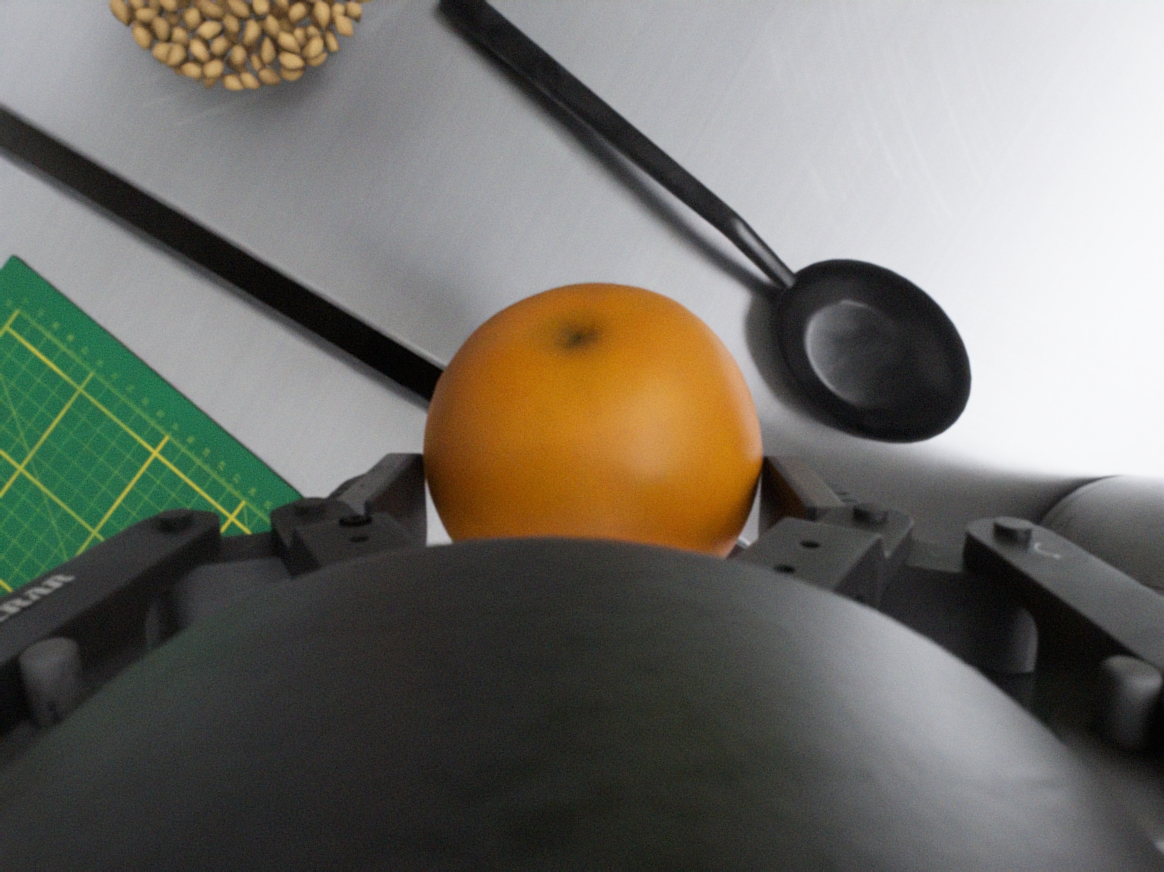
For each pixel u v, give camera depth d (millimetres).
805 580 84
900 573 115
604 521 136
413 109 373
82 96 391
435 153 371
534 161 366
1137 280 338
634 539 138
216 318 383
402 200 373
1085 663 87
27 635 83
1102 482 329
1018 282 343
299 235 378
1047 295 342
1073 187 341
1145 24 338
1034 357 342
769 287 355
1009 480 343
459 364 150
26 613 88
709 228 358
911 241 348
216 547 118
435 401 153
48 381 389
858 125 351
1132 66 339
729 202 357
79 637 88
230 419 382
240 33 382
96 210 395
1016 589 101
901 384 344
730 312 356
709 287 357
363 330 1124
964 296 346
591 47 364
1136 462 338
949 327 327
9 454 391
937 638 115
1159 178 337
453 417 145
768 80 355
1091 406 340
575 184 364
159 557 104
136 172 387
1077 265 341
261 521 377
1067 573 99
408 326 372
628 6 362
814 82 353
